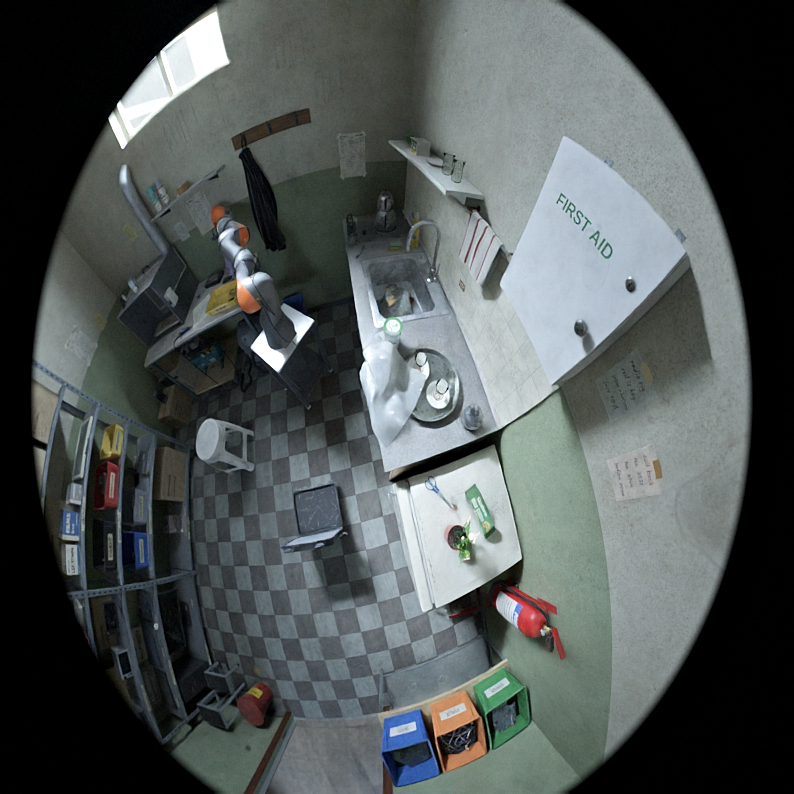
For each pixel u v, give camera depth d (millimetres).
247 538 1352
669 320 140
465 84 391
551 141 256
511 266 462
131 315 764
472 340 980
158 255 835
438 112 619
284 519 1452
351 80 605
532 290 412
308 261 1673
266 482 1544
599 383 349
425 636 1169
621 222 144
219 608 1058
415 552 732
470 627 1183
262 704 661
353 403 1836
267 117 622
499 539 742
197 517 1332
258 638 1032
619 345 276
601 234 191
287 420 1751
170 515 1100
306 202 1224
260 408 1776
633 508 243
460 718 507
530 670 554
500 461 902
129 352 954
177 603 830
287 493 1530
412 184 1189
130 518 712
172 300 911
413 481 830
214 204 879
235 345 1883
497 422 850
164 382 1434
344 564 1368
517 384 699
